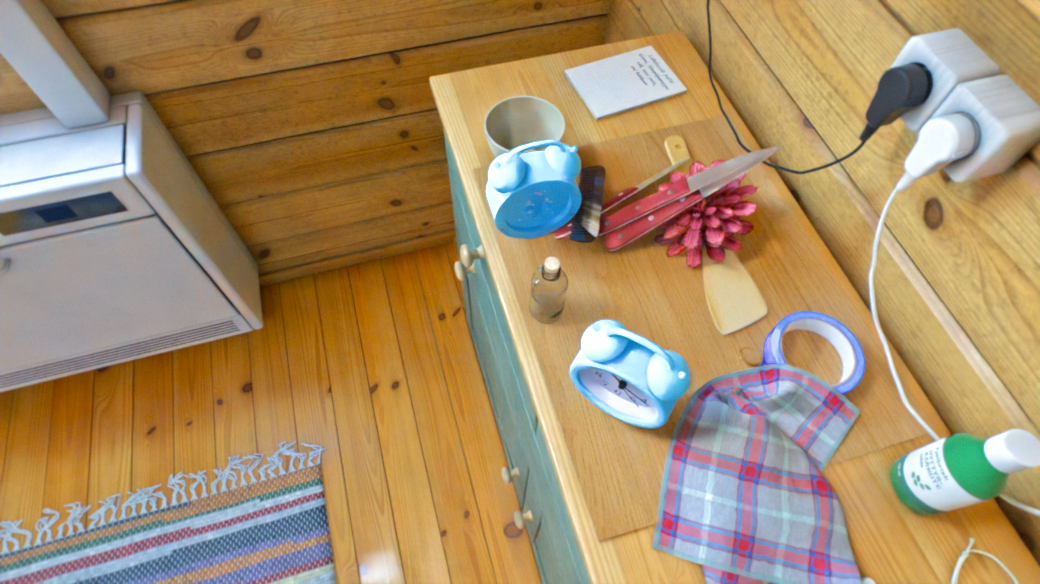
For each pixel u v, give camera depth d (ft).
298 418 4.815
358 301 5.364
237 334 5.176
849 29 2.112
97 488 4.512
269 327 5.217
